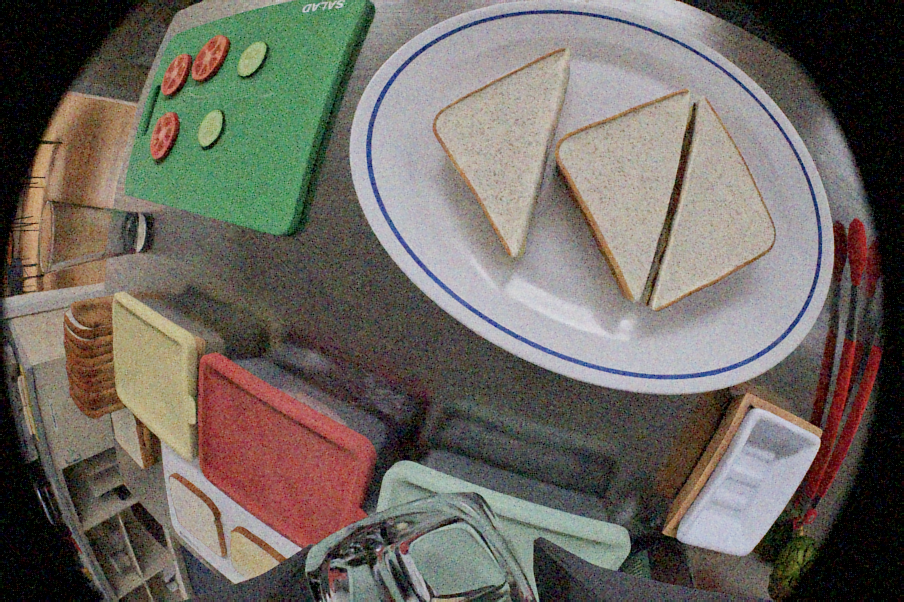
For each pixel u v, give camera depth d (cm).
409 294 30.4
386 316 31.2
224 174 33.2
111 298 42.9
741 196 18.5
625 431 26.9
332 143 30.5
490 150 23.0
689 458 25.5
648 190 20.4
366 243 30.8
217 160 33.3
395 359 31.5
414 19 26.6
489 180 23.3
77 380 34.9
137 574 171.9
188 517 43.8
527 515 22.9
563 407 28.1
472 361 29.7
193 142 34.3
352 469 27.0
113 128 178.3
